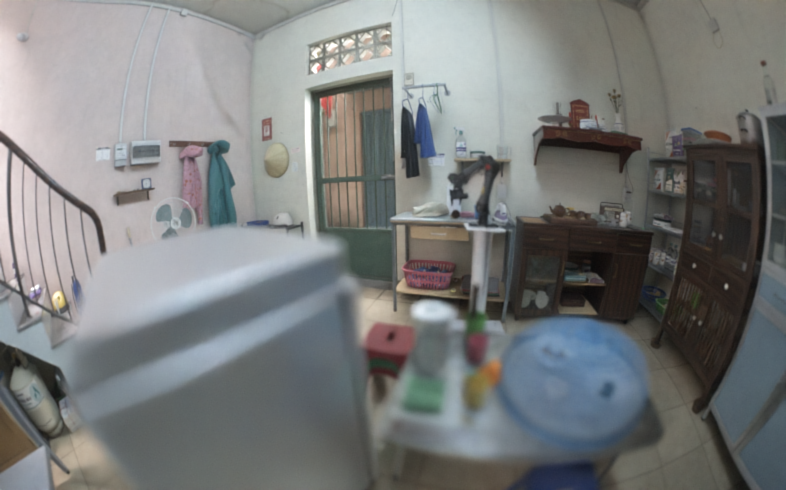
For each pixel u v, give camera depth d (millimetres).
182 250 530
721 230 626
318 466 497
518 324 1891
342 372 553
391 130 4902
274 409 394
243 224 2884
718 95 473
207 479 253
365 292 2633
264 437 371
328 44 2325
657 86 1287
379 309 2268
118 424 149
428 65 2009
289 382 424
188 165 1977
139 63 1184
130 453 146
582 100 1622
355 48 2215
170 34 1363
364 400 643
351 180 2722
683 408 615
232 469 302
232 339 342
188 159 1971
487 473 768
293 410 433
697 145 758
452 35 1860
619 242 1500
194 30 1617
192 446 249
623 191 1711
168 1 1055
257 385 365
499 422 596
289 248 523
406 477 792
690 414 533
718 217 651
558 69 1654
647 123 1462
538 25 1579
